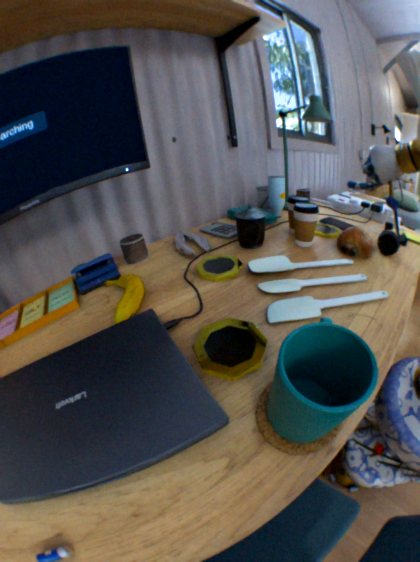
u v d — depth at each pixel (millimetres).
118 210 572
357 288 332
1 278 419
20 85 157
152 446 160
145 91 426
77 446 155
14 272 450
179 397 204
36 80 171
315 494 237
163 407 195
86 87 239
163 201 640
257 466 149
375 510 294
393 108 1602
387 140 1640
